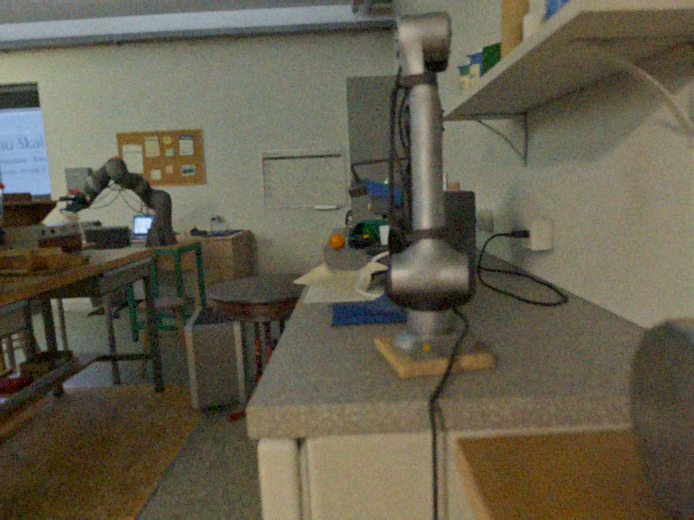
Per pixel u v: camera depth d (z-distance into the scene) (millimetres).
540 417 568
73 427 2436
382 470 580
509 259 1515
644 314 805
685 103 682
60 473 2024
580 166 1014
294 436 574
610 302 914
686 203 690
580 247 1030
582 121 996
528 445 424
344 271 1455
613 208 890
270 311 2034
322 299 1108
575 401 565
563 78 883
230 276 4625
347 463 578
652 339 344
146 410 2605
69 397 2811
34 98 5321
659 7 528
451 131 2313
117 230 4454
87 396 2817
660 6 528
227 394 2574
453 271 656
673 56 703
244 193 5282
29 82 5166
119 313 4824
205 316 2698
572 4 549
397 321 905
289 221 5325
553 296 1047
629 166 832
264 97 5130
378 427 571
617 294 888
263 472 606
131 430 2385
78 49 5065
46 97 5140
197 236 4771
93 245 3308
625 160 843
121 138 5189
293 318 957
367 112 3070
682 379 304
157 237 3734
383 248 1858
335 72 5089
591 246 981
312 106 5142
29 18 4903
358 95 3055
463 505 586
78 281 2185
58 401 2759
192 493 1861
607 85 891
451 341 653
